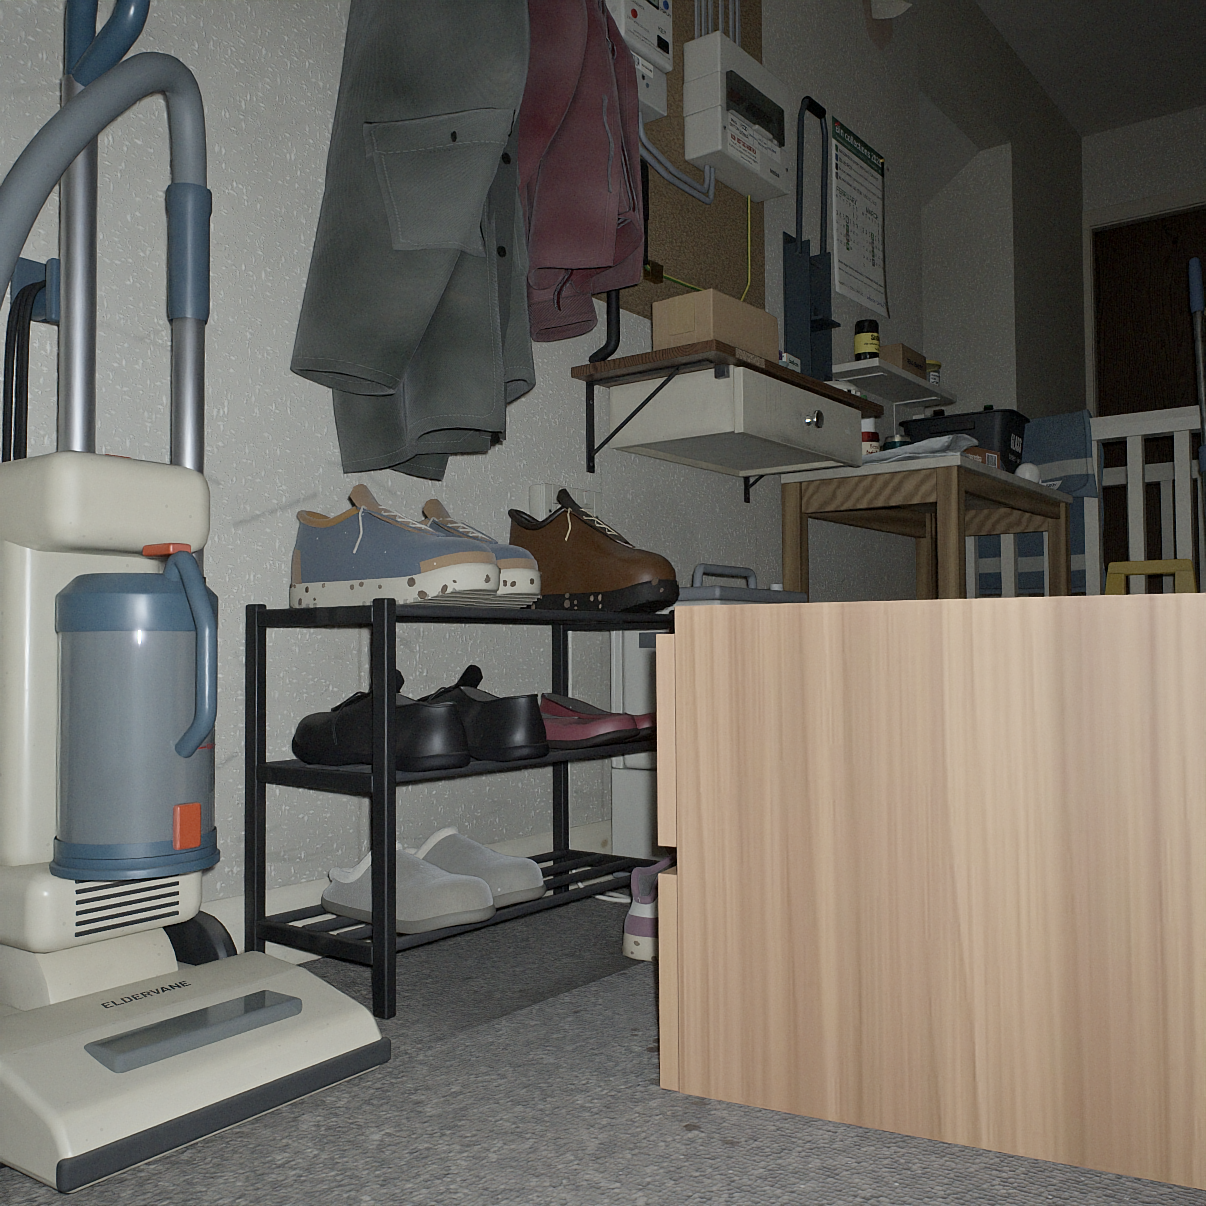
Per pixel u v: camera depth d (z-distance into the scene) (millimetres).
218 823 1344
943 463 2208
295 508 1445
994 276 3825
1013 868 871
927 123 3592
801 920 945
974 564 2984
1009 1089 868
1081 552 2870
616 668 1868
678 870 997
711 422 1835
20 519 987
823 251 2558
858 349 2653
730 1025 971
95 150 1093
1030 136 3975
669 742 1005
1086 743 850
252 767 1338
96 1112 827
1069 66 3959
